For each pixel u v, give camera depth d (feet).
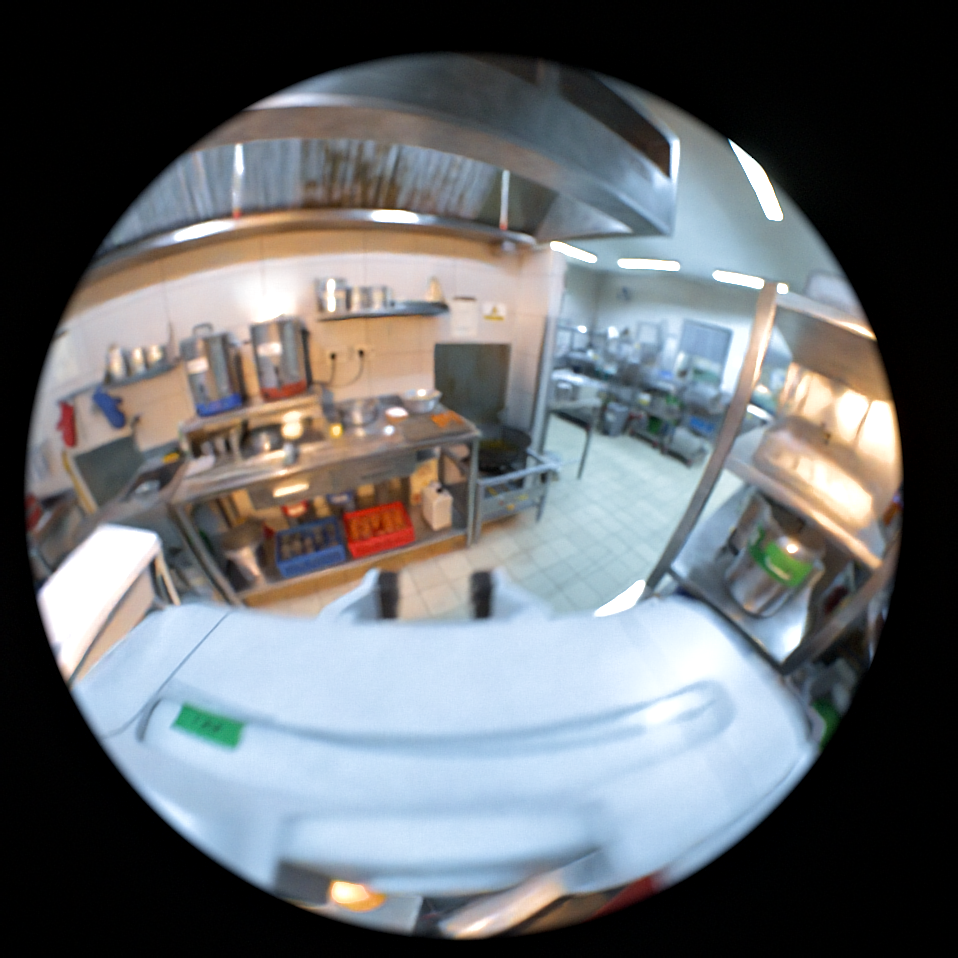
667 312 15.455
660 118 2.147
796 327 1.210
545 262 5.221
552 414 15.489
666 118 2.079
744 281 8.506
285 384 4.199
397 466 4.700
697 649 0.212
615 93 1.346
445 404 7.063
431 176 3.285
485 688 0.197
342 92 0.836
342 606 0.318
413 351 5.992
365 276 4.671
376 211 3.515
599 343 21.535
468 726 0.165
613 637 0.245
